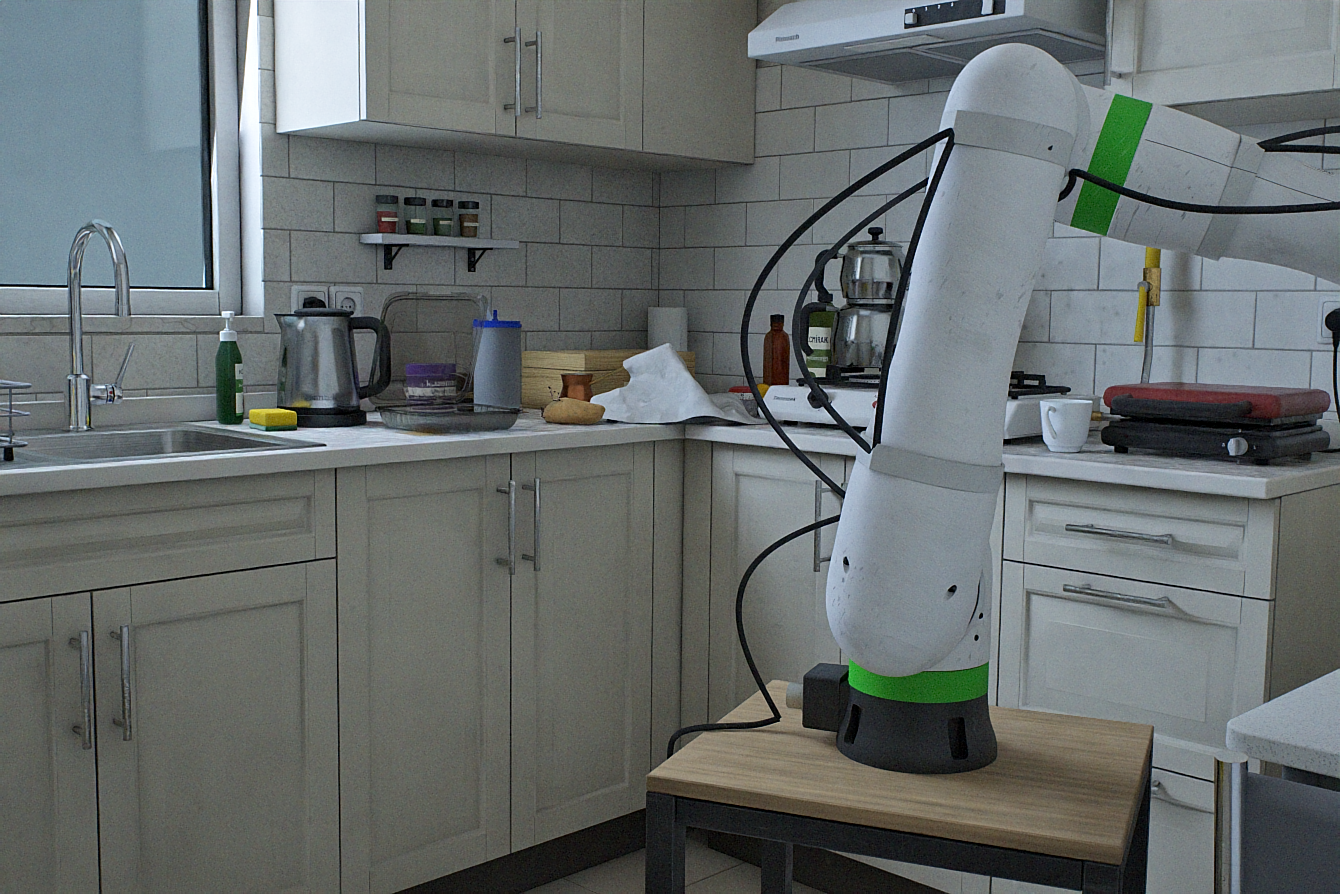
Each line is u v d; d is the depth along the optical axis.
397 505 2.370
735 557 2.760
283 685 2.239
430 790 2.459
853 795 1.253
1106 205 1.247
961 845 1.193
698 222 3.453
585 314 3.397
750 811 1.266
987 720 1.355
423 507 2.406
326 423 2.595
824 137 3.162
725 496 2.762
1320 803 0.935
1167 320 2.622
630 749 2.801
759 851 2.852
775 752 1.371
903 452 1.125
